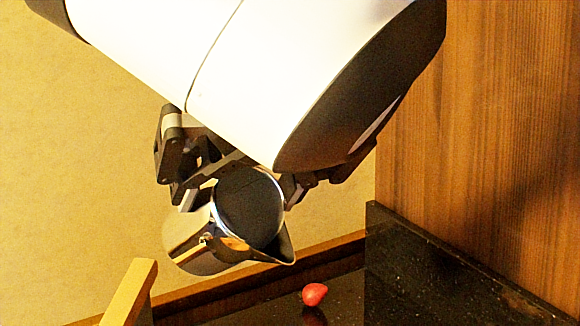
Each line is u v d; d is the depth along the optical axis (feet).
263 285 3.505
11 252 2.980
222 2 1.284
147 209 3.198
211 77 1.315
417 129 3.209
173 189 2.221
